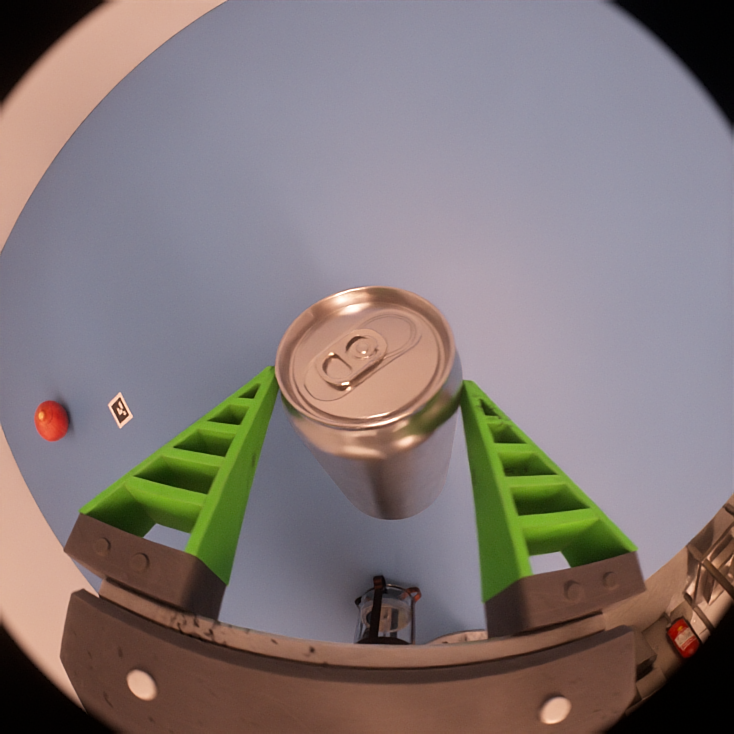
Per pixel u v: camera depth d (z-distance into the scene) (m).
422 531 0.375
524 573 0.054
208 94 0.330
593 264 0.308
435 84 0.299
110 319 0.391
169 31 0.299
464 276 0.331
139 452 0.414
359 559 0.392
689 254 0.280
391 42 0.293
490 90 0.291
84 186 0.372
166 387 0.391
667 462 0.322
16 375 0.451
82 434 0.431
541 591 0.050
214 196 0.350
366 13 0.286
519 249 0.319
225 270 0.360
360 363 0.105
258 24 0.303
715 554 0.863
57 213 0.385
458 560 0.376
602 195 0.293
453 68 0.291
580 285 0.314
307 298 0.353
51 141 0.332
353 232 0.338
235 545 0.077
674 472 0.321
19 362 0.444
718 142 0.221
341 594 0.405
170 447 0.080
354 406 0.099
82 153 0.365
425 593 0.389
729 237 0.256
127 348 0.393
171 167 0.351
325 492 0.382
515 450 0.087
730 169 0.226
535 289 0.323
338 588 0.404
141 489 0.067
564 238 0.309
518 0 0.245
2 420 0.489
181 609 0.050
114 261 0.379
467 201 0.319
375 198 0.330
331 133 0.324
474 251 0.326
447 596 0.386
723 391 0.293
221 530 0.069
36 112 0.242
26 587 0.335
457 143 0.309
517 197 0.310
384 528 0.380
